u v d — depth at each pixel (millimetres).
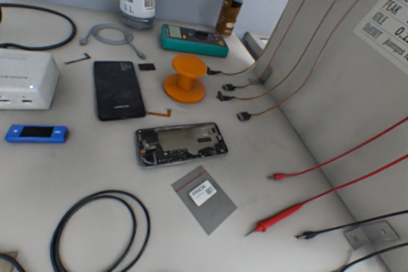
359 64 285
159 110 344
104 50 407
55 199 220
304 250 259
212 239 238
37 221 204
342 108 314
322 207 310
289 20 396
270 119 412
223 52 502
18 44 352
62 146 259
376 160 276
